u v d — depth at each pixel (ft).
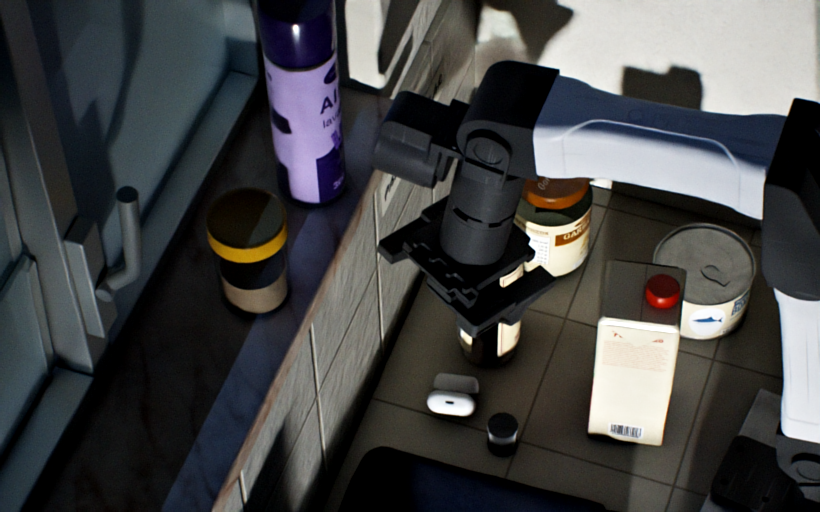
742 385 5.945
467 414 5.797
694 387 5.944
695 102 5.986
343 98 5.295
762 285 6.184
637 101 4.656
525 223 6.006
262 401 4.678
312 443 5.450
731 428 5.848
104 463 4.576
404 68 5.452
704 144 4.537
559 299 6.166
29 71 3.872
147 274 4.853
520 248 5.202
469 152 4.745
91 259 4.316
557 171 4.720
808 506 5.459
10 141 4.006
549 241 6.031
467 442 5.837
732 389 5.936
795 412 5.140
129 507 4.499
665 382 5.533
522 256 5.183
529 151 4.695
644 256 6.267
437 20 5.623
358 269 5.438
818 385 5.034
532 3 5.904
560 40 5.986
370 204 5.377
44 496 4.523
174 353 4.771
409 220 5.889
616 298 5.399
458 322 5.114
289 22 4.512
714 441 5.820
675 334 5.344
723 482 5.658
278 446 5.106
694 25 5.735
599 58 5.986
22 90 3.864
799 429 5.165
